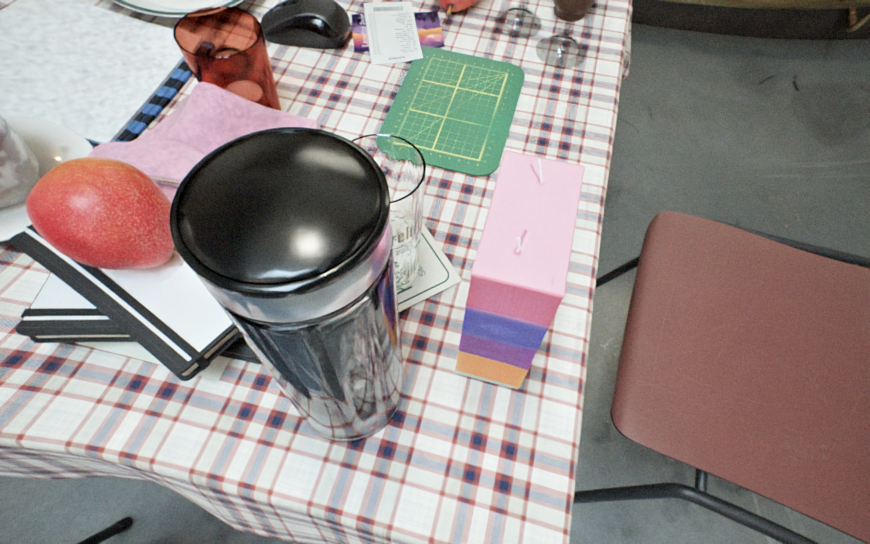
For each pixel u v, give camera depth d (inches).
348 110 21.61
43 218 12.88
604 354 47.65
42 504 40.32
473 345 13.45
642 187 58.78
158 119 20.89
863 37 72.15
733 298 30.60
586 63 23.77
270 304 7.23
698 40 73.33
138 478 18.13
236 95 18.74
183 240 7.37
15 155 17.04
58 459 16.22
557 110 22.02
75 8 23.50
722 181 59.56
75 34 22.67
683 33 74.15
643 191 58.46
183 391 15.06
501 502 13.74
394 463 14.15
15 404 14.85
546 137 21.14
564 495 13.89
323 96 22.01
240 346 15.16
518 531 13.39
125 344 15.75
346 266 7.18
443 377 15.49
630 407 26.75
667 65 70.44
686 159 61.28
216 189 7.62
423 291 16.96
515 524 13.48
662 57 71.32
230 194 7.53
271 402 14.96
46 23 22.82
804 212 57.38
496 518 13.54
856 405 27.98
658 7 72.79
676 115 65.28
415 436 14.54
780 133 63.81
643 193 58.30
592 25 25.26
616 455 42.91
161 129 19.98
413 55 23.50
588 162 20.47
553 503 13.78
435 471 14.08
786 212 57.30
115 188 13.19
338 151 8.22
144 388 15.08
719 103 66.58
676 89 67.89
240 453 14.19
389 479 13.94
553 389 15.43
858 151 62.16
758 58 71.24
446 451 14.36
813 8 64.14
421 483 13.91
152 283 14.71
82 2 23.74
